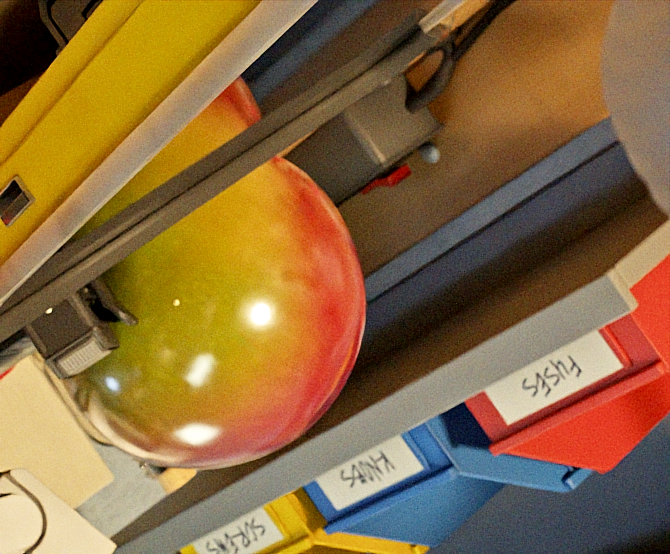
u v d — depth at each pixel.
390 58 0.399
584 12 0.925
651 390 0.947
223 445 0.414
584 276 0.804
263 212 0.407
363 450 0.925
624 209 0.996
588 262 0.852
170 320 0.397
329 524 0.989
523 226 1.051
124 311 0.383
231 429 0.410
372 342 1.186
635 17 0.057
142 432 0.411
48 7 0.270
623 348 0.797
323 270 0.411
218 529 1.048
